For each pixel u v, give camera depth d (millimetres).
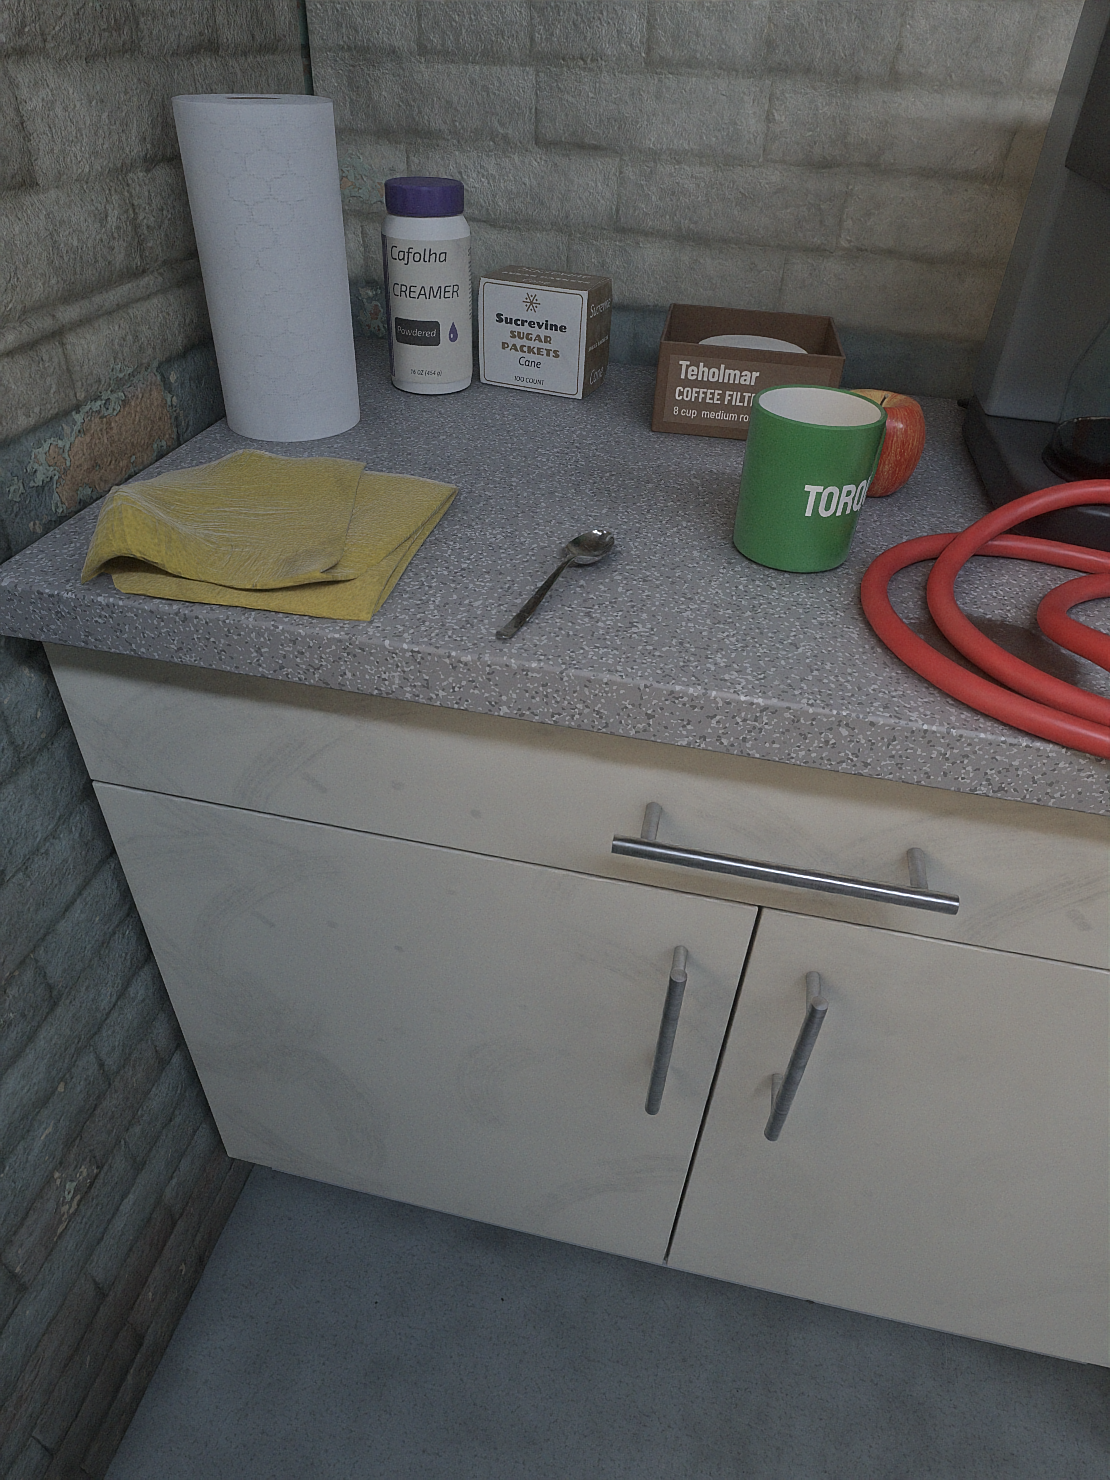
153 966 854
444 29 812
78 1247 801
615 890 629
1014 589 585
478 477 694
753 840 574
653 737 505
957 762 473
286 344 692
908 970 614
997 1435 969
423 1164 935
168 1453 929
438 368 824
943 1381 1008
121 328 665
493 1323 1040
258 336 686
